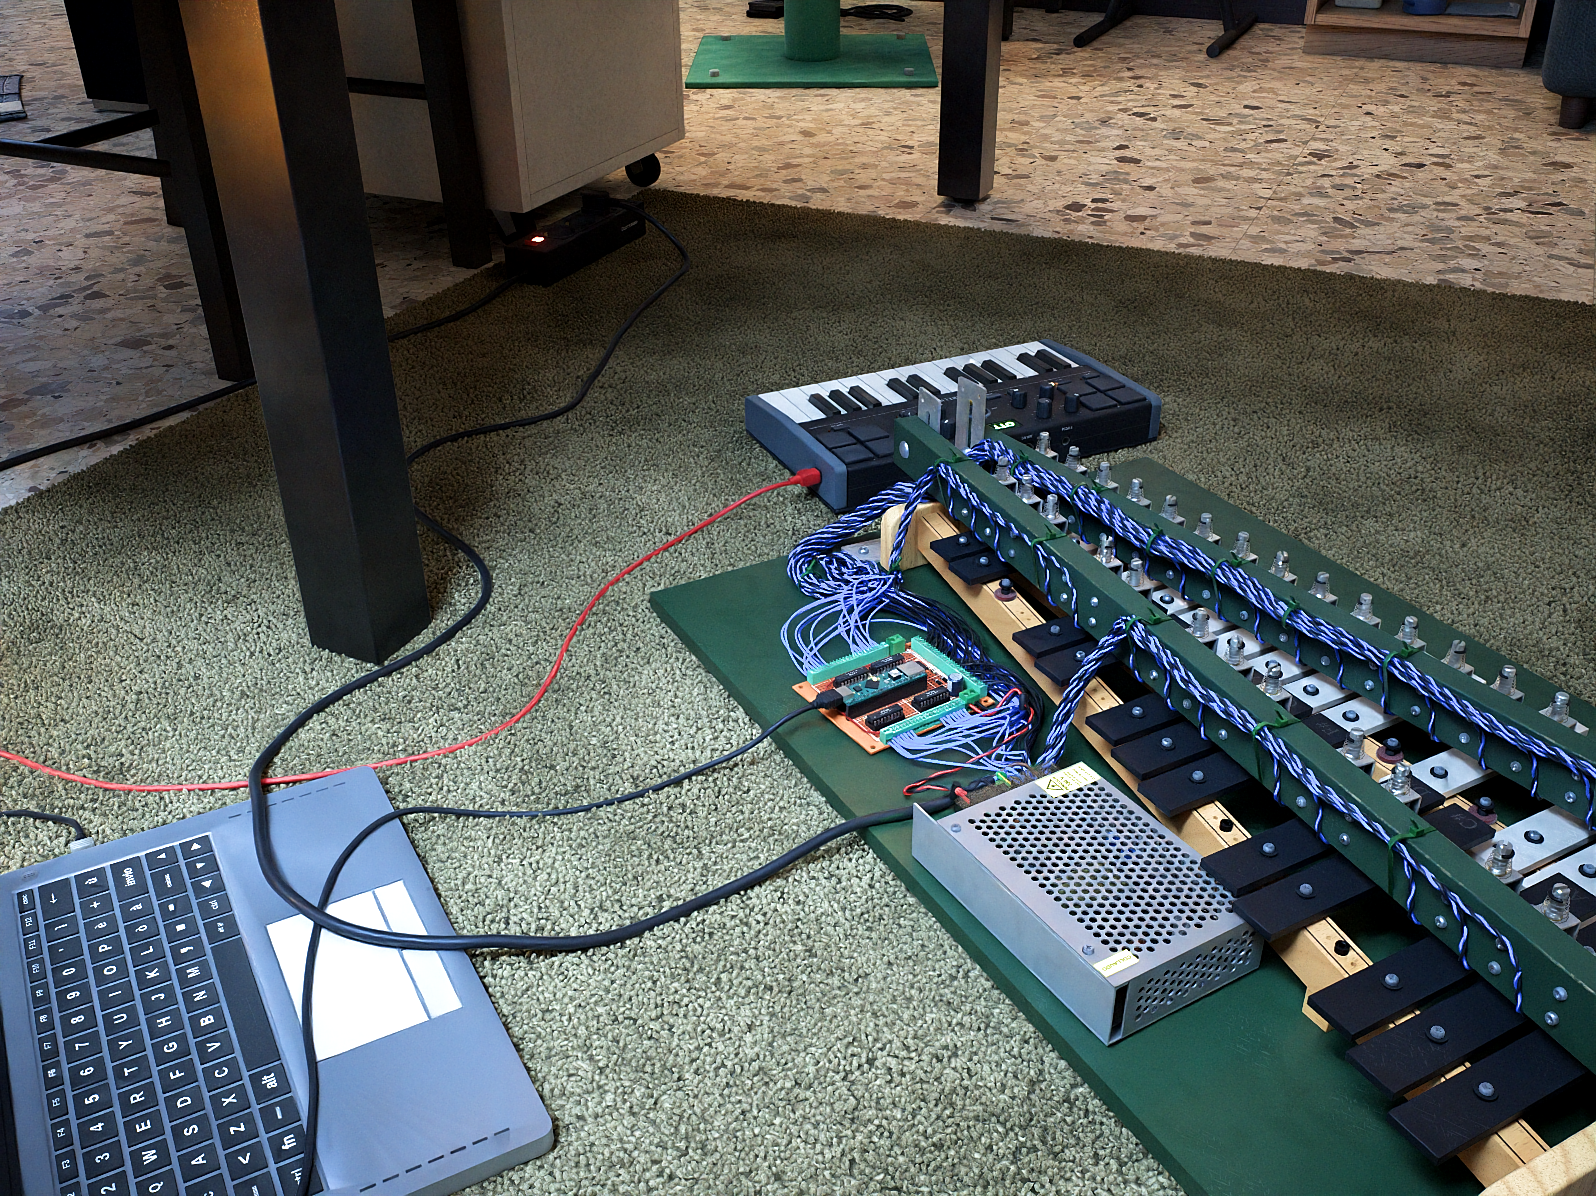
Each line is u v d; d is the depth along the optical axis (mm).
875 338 1549
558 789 899
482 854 850
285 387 932
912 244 1821
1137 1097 674
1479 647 994
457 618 1069
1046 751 871
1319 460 1285
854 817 852
